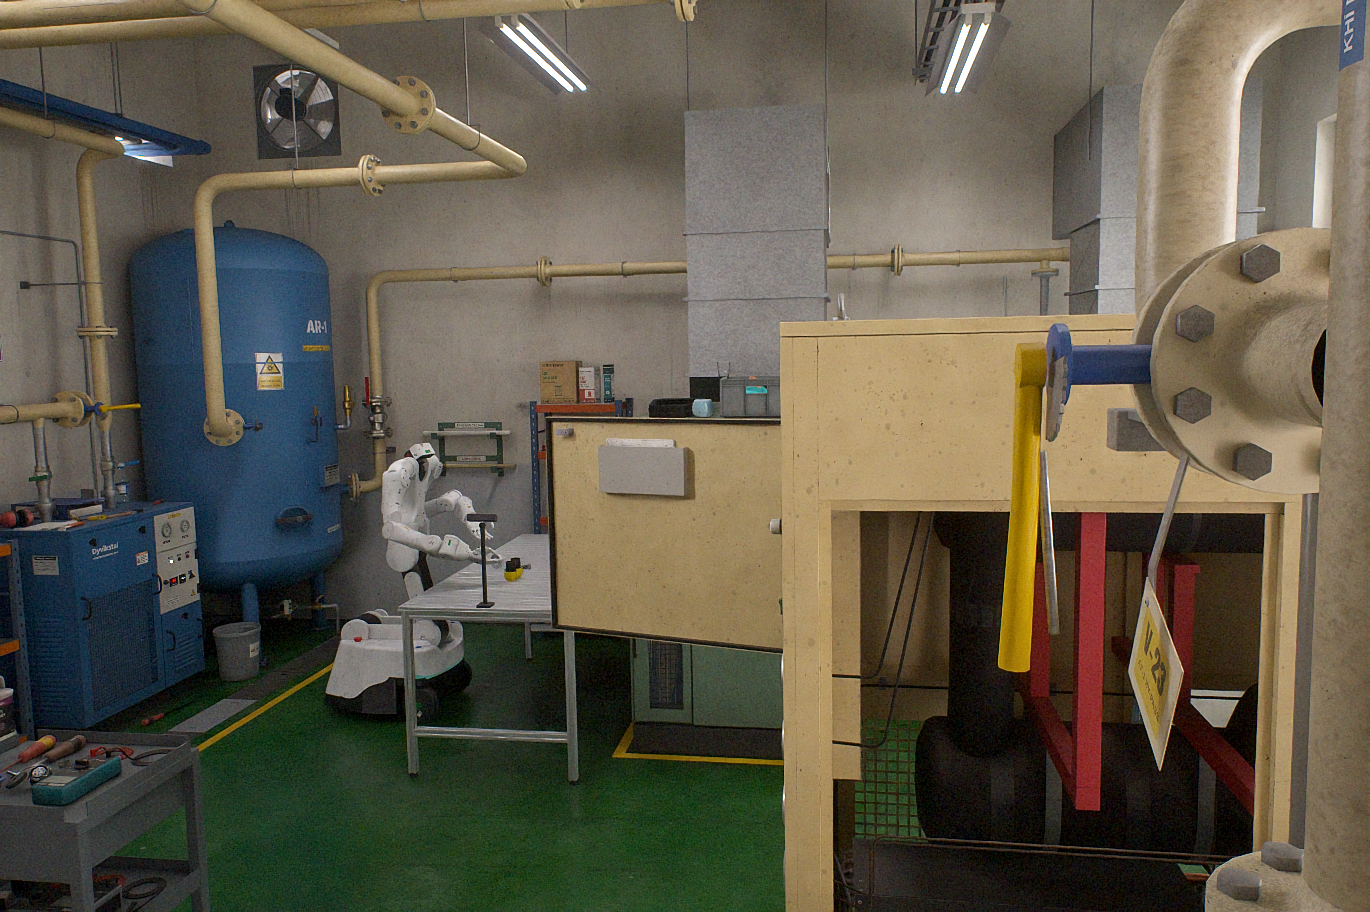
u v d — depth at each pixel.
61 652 4.814
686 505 2.777
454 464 6.749
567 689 4.236
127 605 5.109
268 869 3.637
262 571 5.942
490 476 6.756
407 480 4.924
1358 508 0.601
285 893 3.472
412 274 6.469
